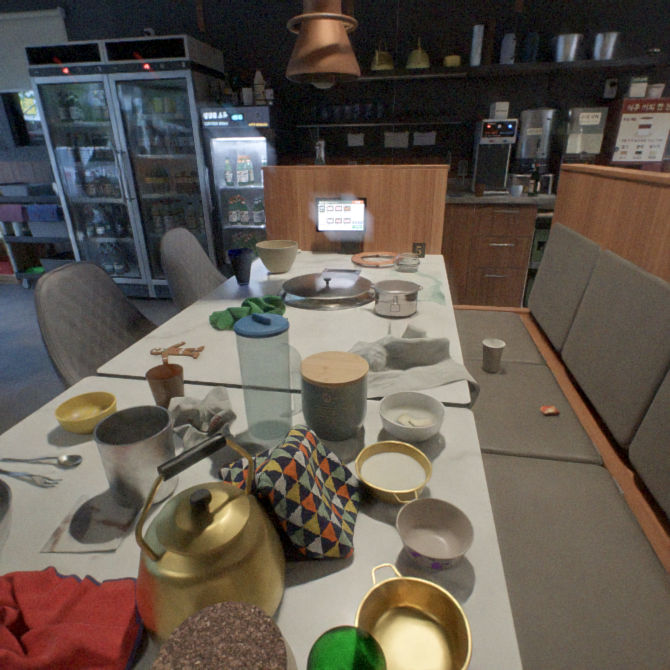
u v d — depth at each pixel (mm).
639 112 2825
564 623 769
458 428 835
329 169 2116
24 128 4178
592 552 904
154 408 700
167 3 3442
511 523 974
